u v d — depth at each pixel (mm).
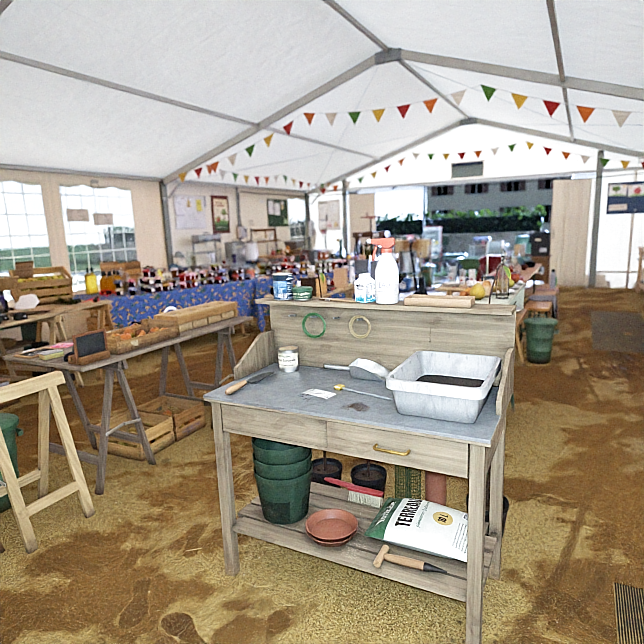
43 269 5089
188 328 3425
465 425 1558
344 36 5628
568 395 4051
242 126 7242
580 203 9895
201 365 5366
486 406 1710
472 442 1474
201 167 7712
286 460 1977
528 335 4955
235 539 2077
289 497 2013
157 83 5344
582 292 9485
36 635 1817
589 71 5069
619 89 5181
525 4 3748
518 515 2440
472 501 1530
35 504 2346
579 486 2681
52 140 5785
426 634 1757
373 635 1761
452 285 5163
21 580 2111
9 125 5193
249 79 5871
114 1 3935
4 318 4111
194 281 5960
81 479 2562
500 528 1961
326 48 5755
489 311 1756
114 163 7040
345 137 9252
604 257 9893
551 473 2828
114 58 4657
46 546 2336
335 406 1764
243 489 2780
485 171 10609
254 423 1880
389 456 1620
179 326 3345
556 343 5732
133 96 5438
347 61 6269
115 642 1773
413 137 10800
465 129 10629
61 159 6372
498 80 6473
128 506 2651
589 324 6669
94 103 5307
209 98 6046
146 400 4314
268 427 1852
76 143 6054
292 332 2291
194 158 7890
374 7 4742
